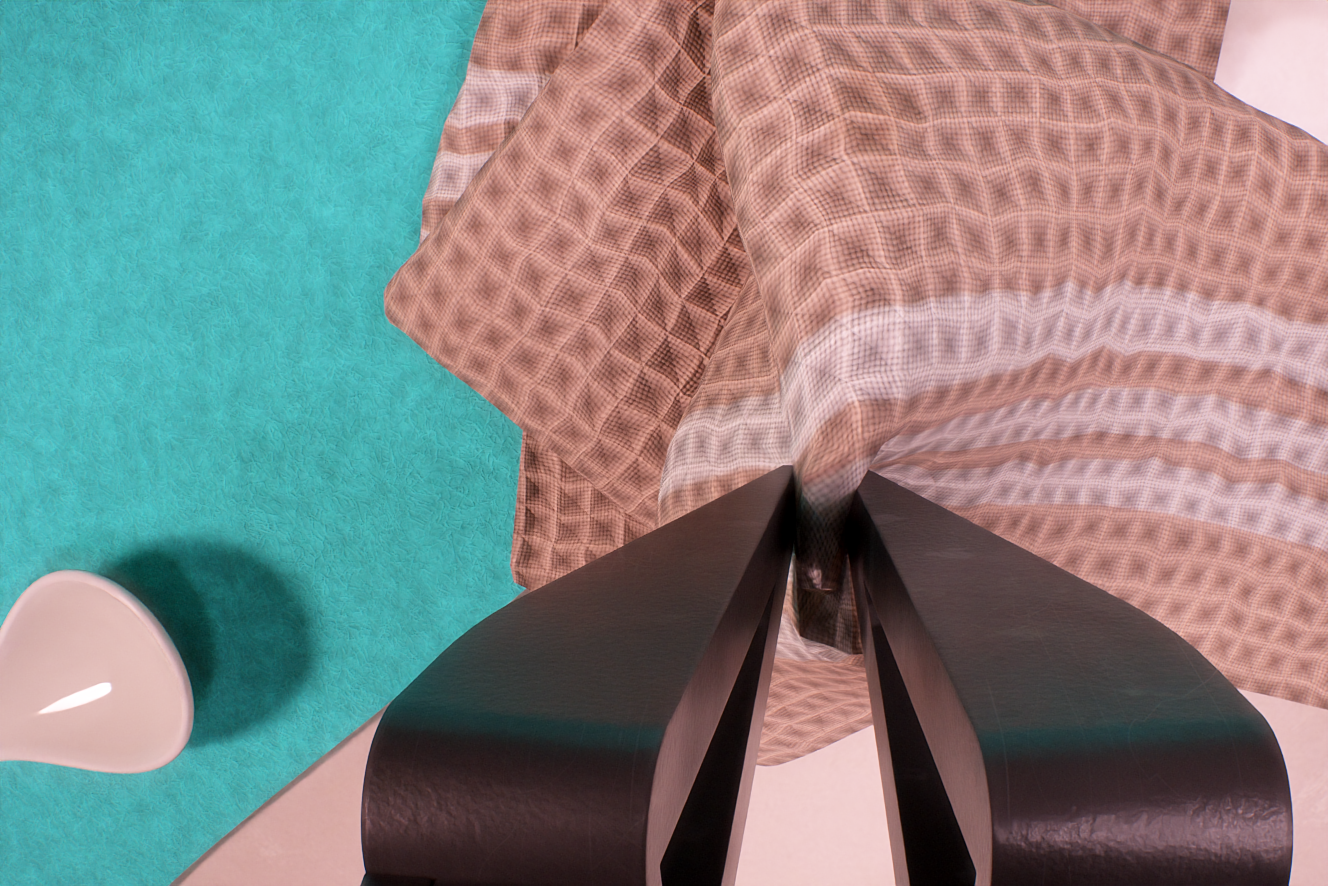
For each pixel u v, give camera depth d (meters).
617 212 0.174
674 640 0.089
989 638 0.087
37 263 0.215
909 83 0.138
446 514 0.217
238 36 0.198
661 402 0.183
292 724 0.234
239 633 0.230
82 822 0.249
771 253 0.136
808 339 0.132
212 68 0.200
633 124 0.168
